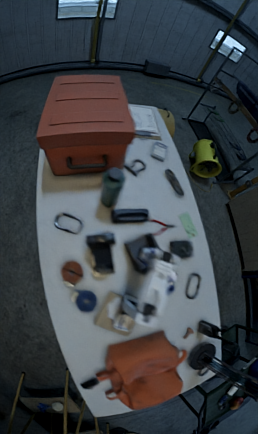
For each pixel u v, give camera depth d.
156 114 0.898
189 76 2.841
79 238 0.580
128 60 2.442
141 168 0.715
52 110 0.429
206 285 0.634
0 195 1.371
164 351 0.424
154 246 0.576
